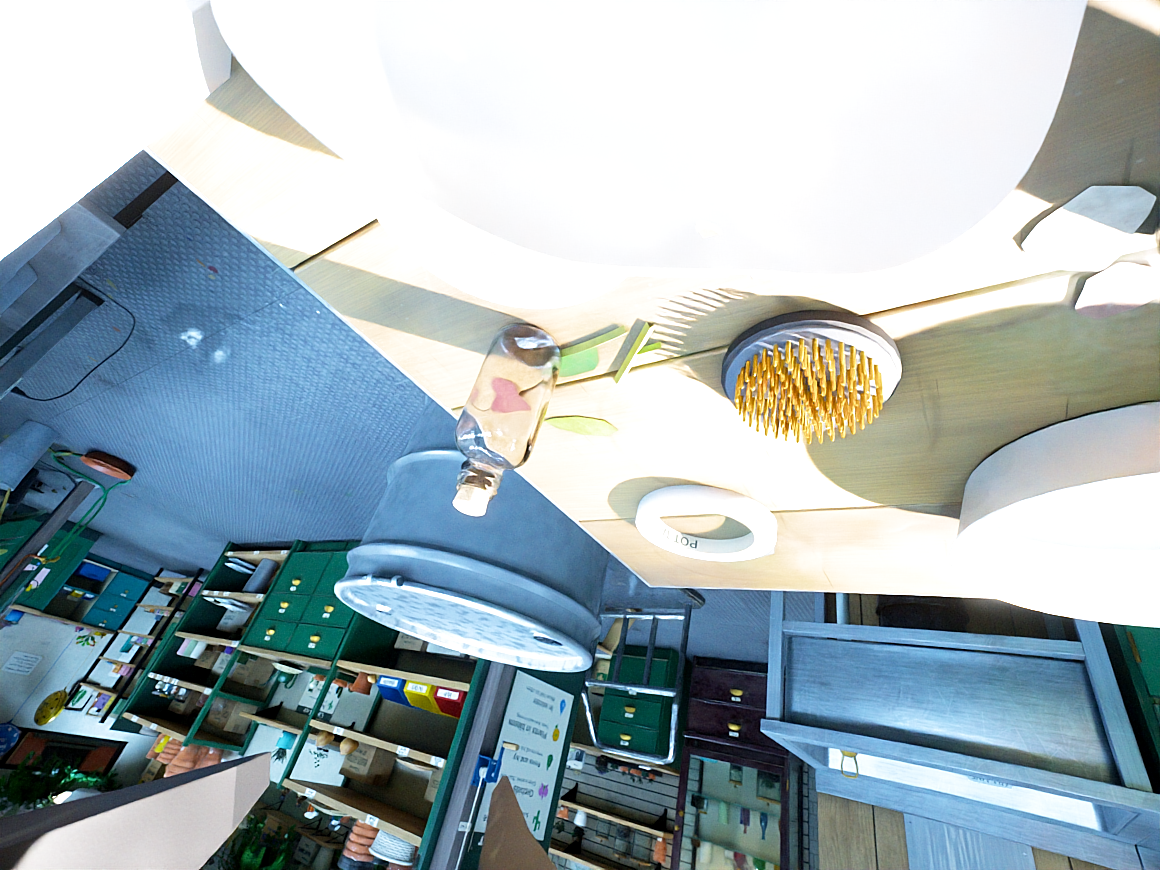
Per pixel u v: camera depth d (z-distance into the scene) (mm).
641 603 2685
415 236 194
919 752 1200
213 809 142
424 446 1271
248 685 4359
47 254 1228
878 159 106
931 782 1533
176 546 5874
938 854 1536
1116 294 196
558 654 1367
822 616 1989
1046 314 209
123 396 2770
